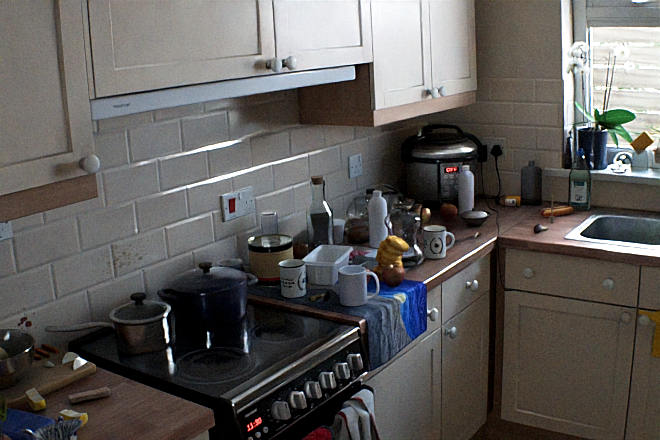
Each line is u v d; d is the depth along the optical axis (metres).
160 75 1.686
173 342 1.908
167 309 1.888
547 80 3.020
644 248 2.421
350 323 1.981
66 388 1.636
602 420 2.602
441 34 2.782
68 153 1.503
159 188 2.133
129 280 2.071
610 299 2.487
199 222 2.278
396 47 2.524
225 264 2.306
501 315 2.776
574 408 2.660
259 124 2.459
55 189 1.494
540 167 3.127
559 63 2.980
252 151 2.446
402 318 2.129
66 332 1.905
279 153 2.558
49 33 1.435
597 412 2.608
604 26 2.982
